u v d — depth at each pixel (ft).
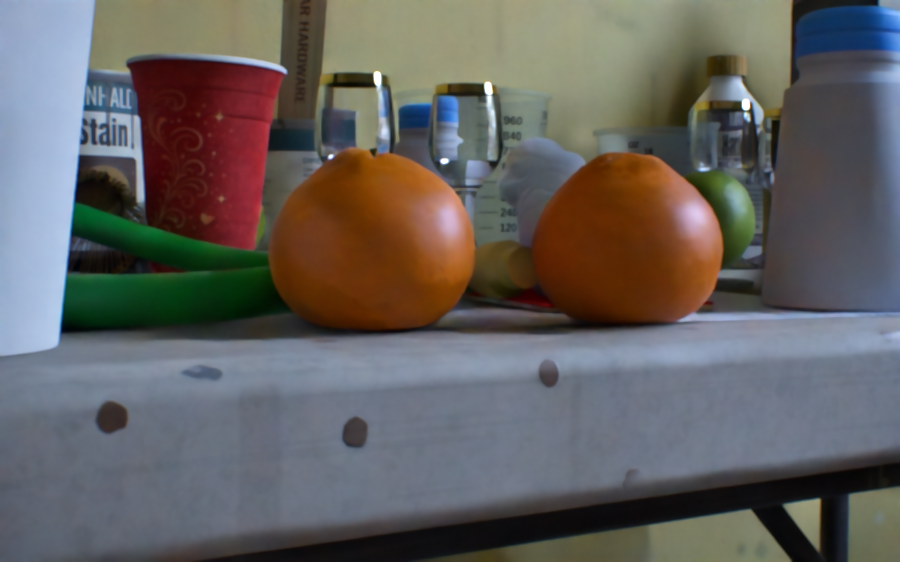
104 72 2.399
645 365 1.080
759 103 3.950
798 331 1.201
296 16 2.574
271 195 2.677
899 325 1.274
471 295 1.609
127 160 2.454
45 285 0.974
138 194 2.492
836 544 3.530
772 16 3.963
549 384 1.027
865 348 1.219
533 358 1.027
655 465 1.087
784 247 1.470
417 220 1.114
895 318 1.354
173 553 0.876
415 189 1.135
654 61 3.730
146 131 1.994
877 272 1.412
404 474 0.961
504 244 1.475
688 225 1.191
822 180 1.435
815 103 1.447
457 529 1.230
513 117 2.859
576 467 1.044
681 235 1.185
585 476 1.049
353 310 1.119
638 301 1.191
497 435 1.003
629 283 1.180
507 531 1.260
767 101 3.967
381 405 0.949
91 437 0.839
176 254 1.920
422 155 2.636
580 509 1.305
